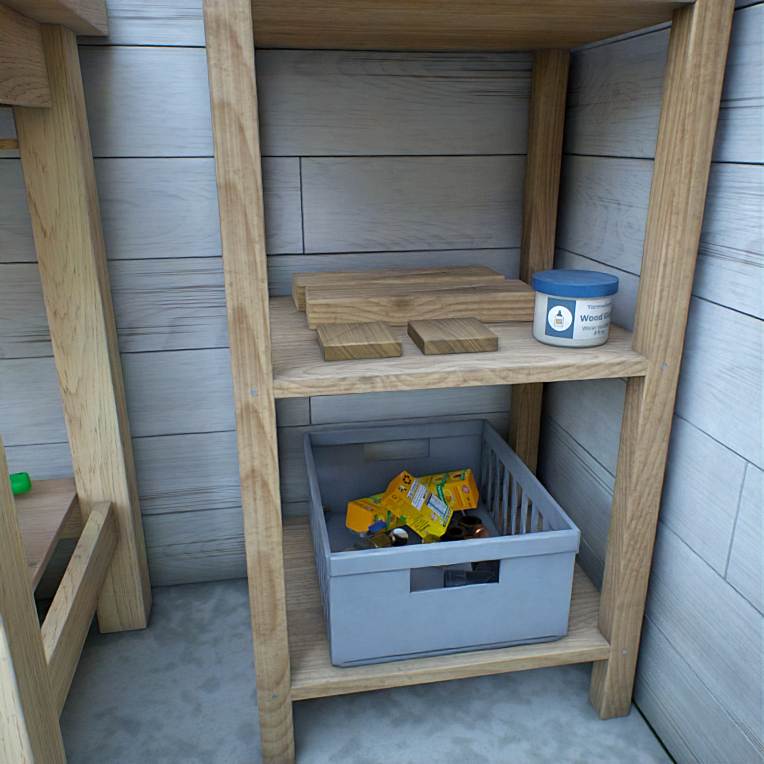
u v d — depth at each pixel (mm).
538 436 1170
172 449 1114
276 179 1005
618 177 905
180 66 936
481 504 1202
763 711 694
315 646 878
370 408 1150
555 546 830
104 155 956
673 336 745
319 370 715
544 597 857
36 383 1043
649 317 742
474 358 752
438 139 1026
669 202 695
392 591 815
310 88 973
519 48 959
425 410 1168
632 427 791
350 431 1124
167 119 955
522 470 994
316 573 1025
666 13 691
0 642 533
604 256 954
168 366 1068
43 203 865
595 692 928
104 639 1069
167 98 946
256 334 666
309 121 987
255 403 689
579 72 994
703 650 786
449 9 663
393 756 866
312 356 761
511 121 1035
